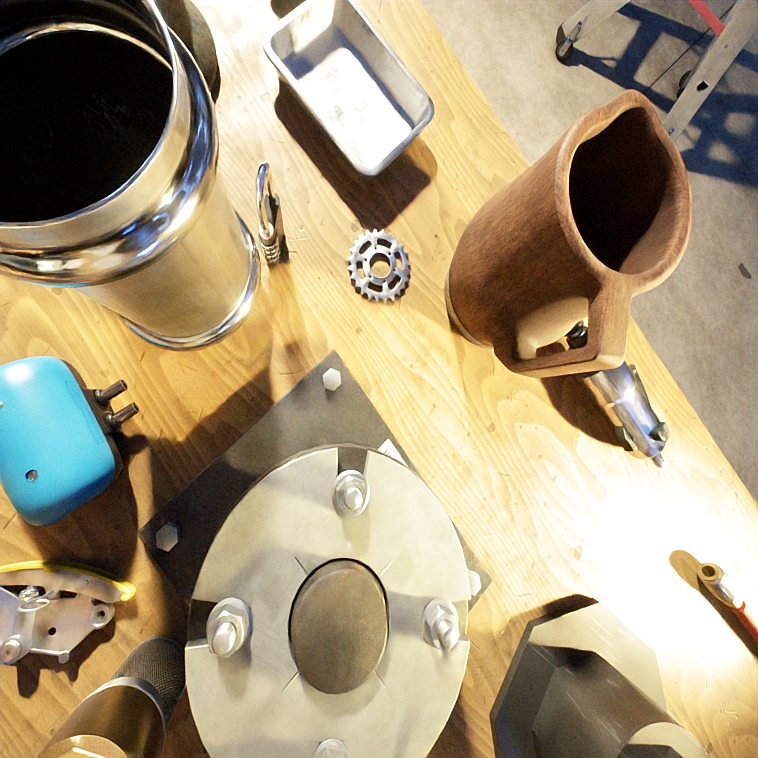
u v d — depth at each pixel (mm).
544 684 329
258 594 200
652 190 233
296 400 312
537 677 328
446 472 345
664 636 372
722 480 414
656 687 352
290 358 327
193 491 285
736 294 1646
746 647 392
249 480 295
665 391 413
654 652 357
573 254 203
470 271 288
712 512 405
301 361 329
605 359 201
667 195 225
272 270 334
